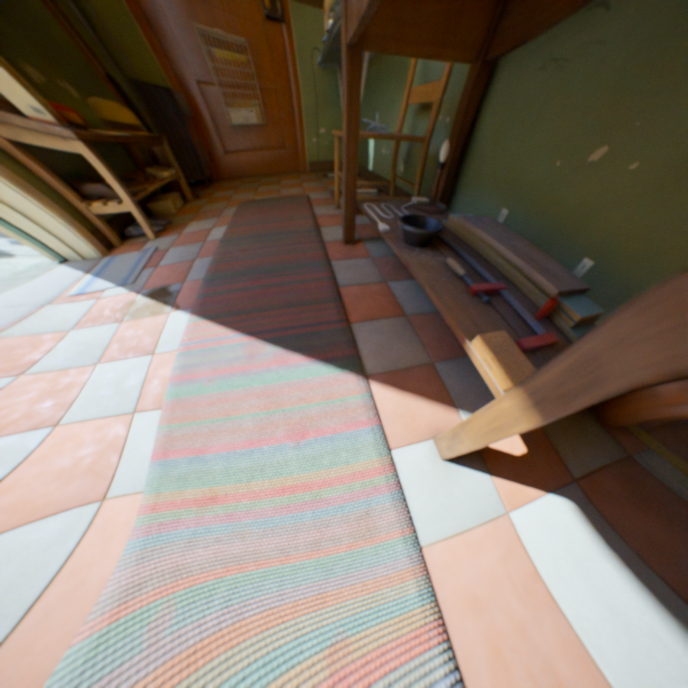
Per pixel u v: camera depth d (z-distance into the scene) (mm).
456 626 270
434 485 401
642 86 370
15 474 373
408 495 390
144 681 246
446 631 268
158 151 1318
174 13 1270
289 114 1670
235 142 1750
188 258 921
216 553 308
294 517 355
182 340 604
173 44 1322
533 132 511
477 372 575
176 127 1385
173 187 1510
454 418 492
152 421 453
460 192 855
